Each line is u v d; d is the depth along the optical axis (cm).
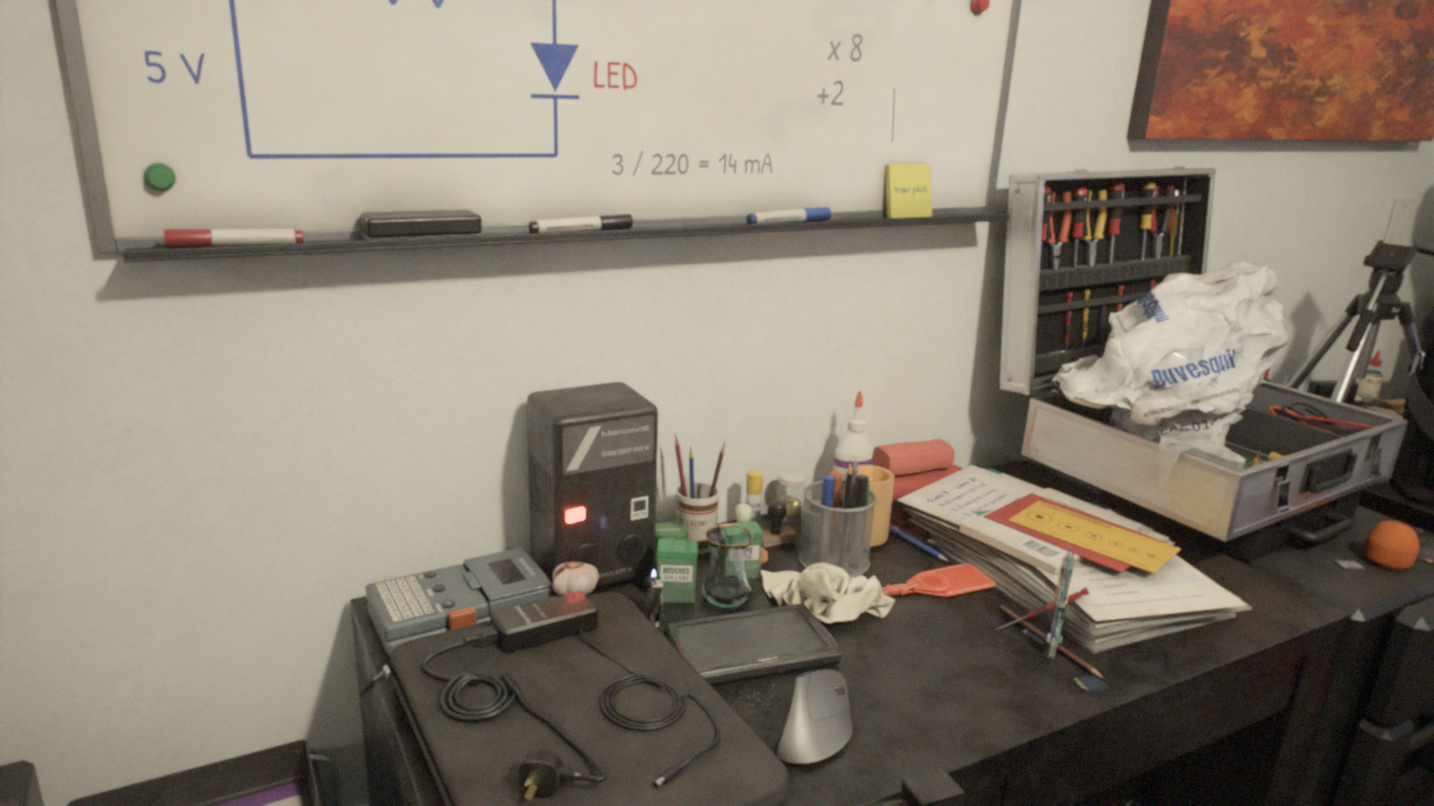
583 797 82.7
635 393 121.8
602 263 123.4
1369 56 180.2
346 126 102.9
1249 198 182.8
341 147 103.3
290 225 103.3
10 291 94.4
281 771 117.2
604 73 114.5
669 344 132.0
